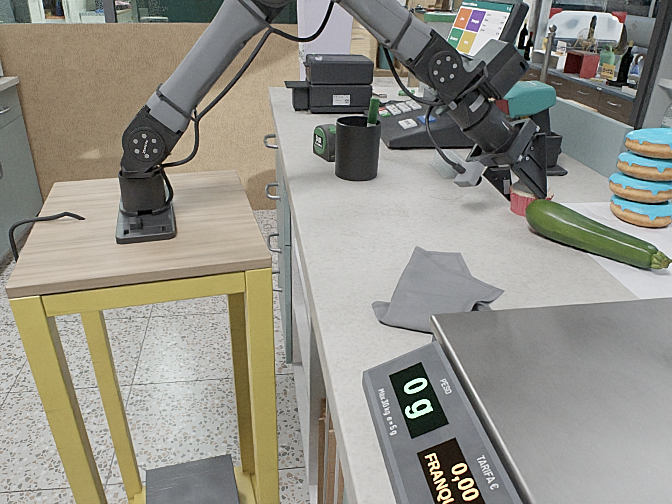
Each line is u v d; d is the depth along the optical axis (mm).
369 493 372
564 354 428
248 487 1228
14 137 2480
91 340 980
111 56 2553
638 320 475
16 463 1430
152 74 2624
